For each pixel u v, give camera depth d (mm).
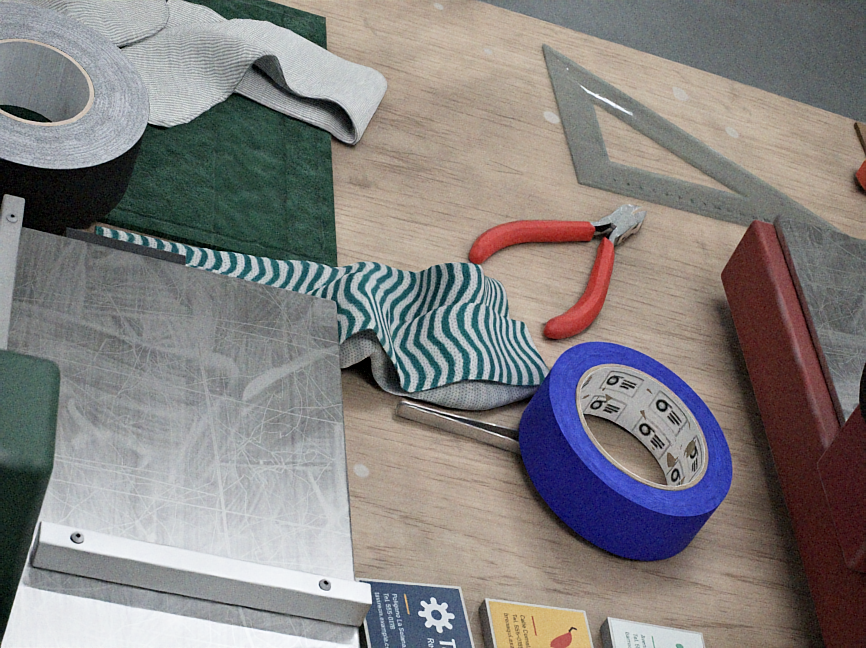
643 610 852
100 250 760
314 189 977
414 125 1066
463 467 874
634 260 1058
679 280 1062
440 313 901
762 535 927
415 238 988
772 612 887
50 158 842
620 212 1070
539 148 1103
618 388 923
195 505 680
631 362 921
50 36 910
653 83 1220
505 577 832
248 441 715
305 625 660
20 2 982
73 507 655
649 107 1194
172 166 942
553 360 961
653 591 864
